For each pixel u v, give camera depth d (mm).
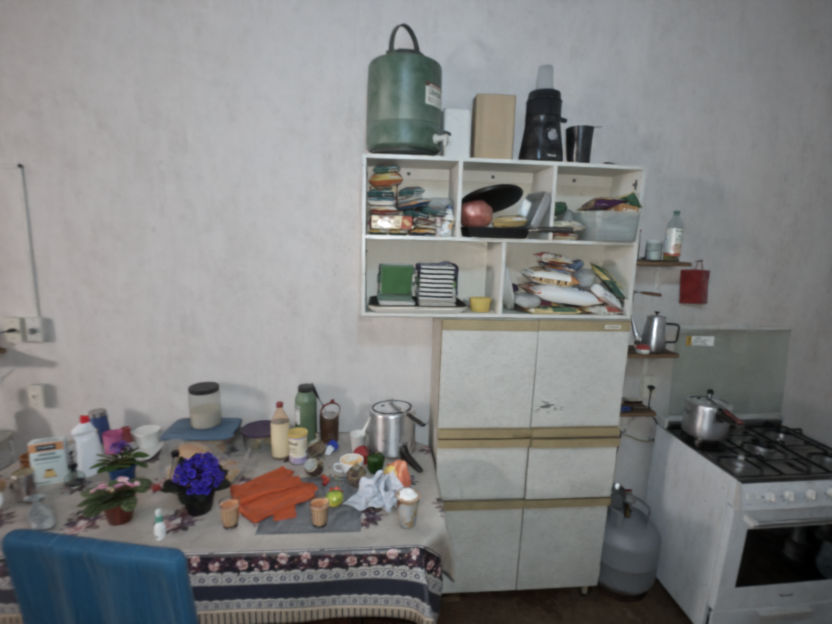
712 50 2080
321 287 2148
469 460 2009
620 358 1974
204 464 1659
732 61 2096
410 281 1889
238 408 2228
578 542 2136
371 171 2050
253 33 1920
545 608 2171
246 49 1930
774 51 2102
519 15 1989
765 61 2108
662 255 2249
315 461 1855
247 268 2105
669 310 2307
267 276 2119
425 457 2054
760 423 2338
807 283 2341
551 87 2058
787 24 2082
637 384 2371
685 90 2105
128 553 996
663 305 2299
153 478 1829
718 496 1903
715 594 1901
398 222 1845
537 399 1979
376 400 2275
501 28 1994
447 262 1994
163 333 2130
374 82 1754
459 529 2071
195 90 1945
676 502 2179
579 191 2151
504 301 2035
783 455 2017
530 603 2200
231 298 2125
